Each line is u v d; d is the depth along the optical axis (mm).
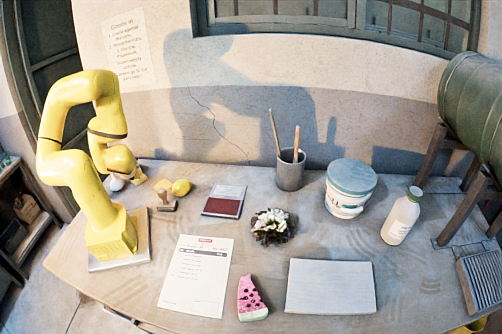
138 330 959
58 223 1511
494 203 723
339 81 601
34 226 1298
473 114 348
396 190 654
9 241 1071
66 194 1388
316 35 543
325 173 751
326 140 721
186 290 434
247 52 597
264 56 597
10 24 621
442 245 442
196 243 541
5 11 534
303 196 668
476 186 332
